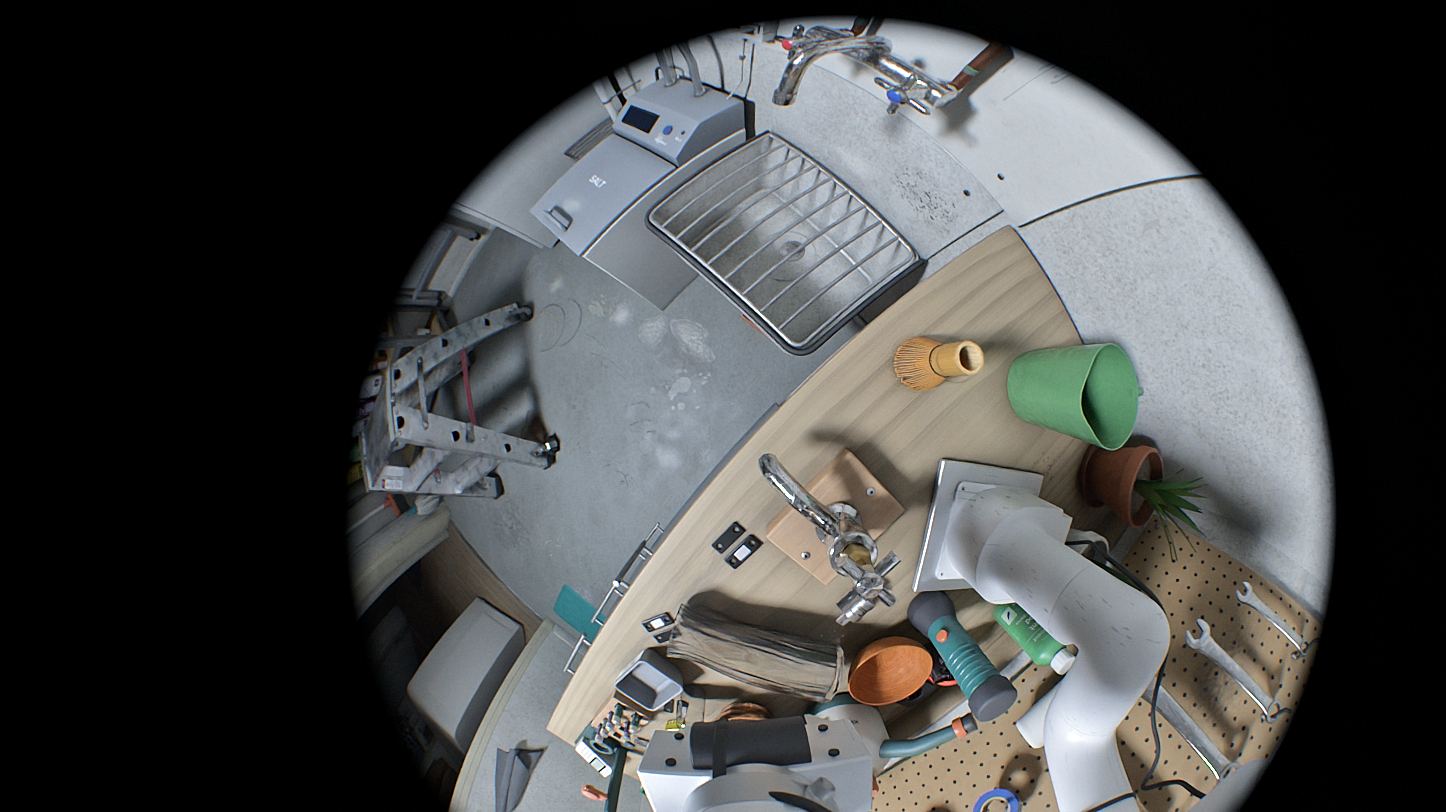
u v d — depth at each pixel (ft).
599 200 1.012
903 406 1.121
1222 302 0.339
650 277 2.169
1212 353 0.533
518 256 1.915
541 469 3.219
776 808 0.288
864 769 0.454
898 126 0.716
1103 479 1.259
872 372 1.058
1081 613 0.694
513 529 3.329
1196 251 0.301
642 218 1.349
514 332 2.413
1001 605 1.539
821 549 1.138
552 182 1.088
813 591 1.307
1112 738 0.584
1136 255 0.569
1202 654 0.684
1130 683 0.518
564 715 1.307
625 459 3.514
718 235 1.854
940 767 1.331
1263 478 0.510
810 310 2.255
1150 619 0.525
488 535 3.202
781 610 1.309
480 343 2.207
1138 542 1.290
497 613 3.450
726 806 0.280
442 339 1.000
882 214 1.483
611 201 1.052
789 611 1.318
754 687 1.439
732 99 0.711
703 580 1.193
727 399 3.571
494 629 3.162
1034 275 1.009
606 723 1.244
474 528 3.073
